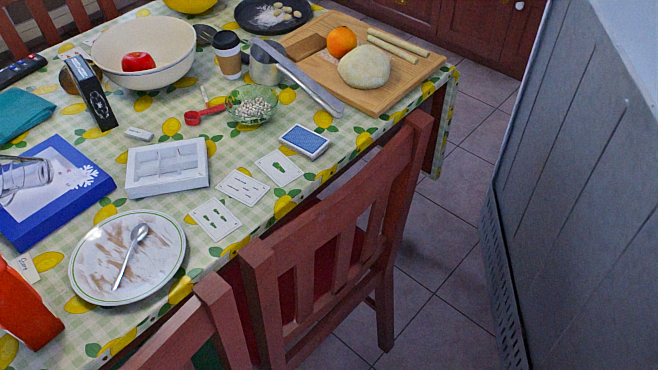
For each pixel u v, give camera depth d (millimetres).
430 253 1759
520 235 1354
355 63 1113
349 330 1571
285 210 951
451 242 1788
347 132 1074
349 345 1538
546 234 1164
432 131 1428
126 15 1437
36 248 887
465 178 1996
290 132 1057
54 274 849
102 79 1227
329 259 1194
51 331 757
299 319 958
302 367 1495
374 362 1500
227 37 1148
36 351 754
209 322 662
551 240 1125
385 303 1319
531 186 1279
